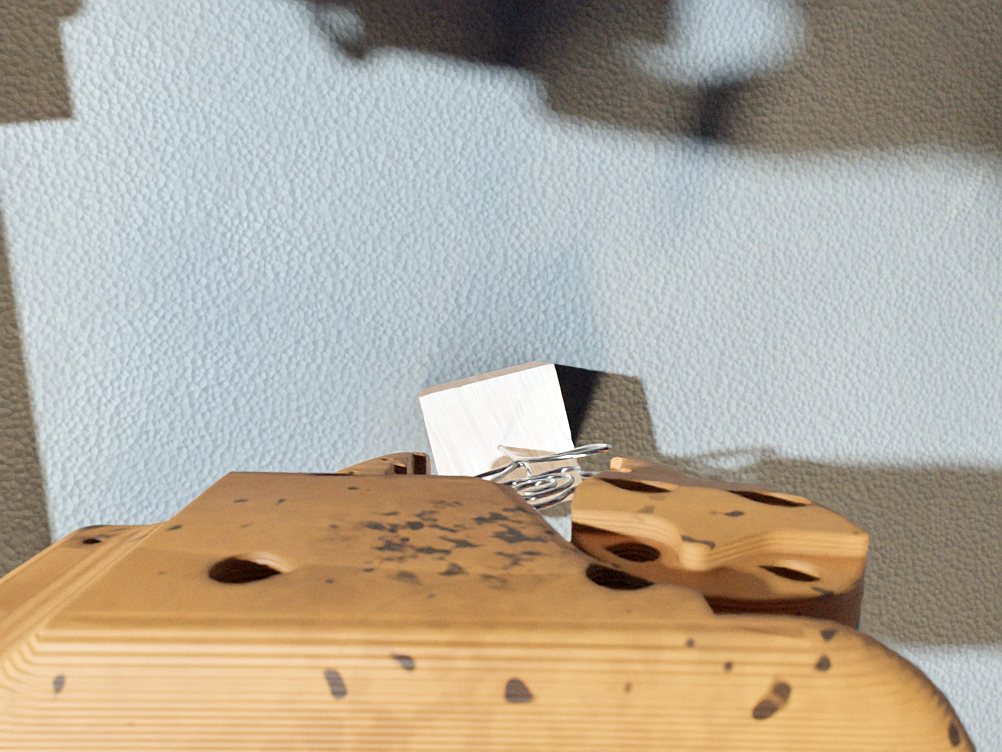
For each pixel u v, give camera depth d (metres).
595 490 0.054
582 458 0.180
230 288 0.169
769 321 0.184
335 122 0.170
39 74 0.162
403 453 0.124
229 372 0.169
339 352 0.172
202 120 0.167
